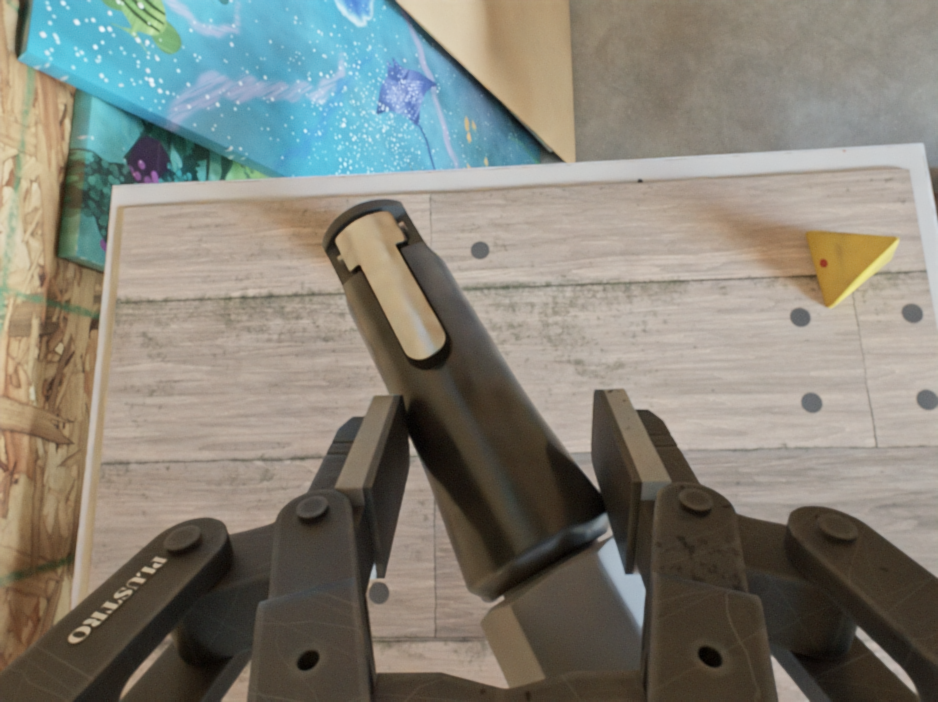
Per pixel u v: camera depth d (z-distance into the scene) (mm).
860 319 341
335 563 76
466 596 327
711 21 1245
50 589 394
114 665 64
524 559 105
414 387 127
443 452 120
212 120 491
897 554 73
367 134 682
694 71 1226
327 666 56
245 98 525
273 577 74
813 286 347
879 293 344
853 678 77
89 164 421
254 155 527
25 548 375
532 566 105
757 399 337
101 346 371
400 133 745
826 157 363
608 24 1259
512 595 106
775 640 81
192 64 480
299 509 84
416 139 777
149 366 364
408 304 131
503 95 945
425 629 325
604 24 1260
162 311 370
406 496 339
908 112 1179
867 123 1180
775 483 328
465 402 122
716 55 1229
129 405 360
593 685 60
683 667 54
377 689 61
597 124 1218
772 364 340
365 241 144
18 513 371
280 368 358
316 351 359
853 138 1176
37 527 385
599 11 1266
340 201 376
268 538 88
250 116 528
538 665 98
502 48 961
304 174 581
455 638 323
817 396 335
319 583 72
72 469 417
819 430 331
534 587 103
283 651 58
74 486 418
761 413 335
